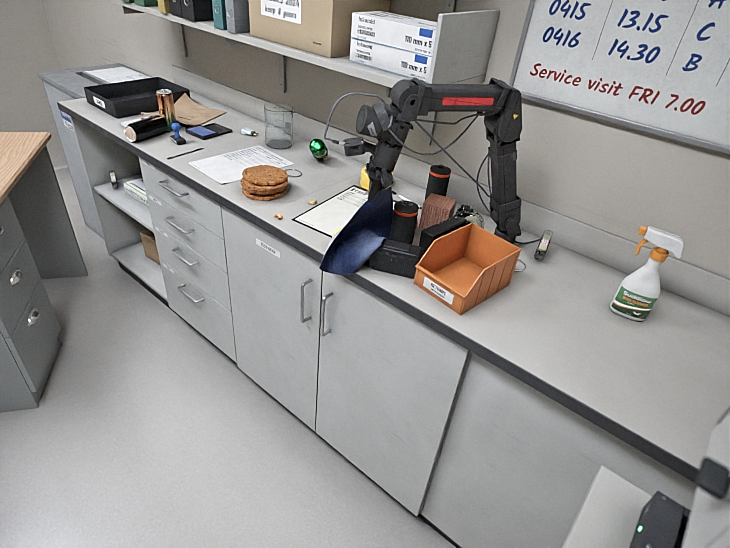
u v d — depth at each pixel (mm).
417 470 1379
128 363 2025
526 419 1049
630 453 911
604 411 885
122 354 2063
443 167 1421
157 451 1707
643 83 1085
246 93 2018
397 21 1171
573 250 1354
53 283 2405
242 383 1992
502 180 1169
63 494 1554
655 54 1049
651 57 1056
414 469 1387
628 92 1111
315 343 1458
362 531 1542
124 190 2237
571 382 938
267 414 1877
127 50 2526
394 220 1223
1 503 1514
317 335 1432
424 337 1126
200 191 1507
